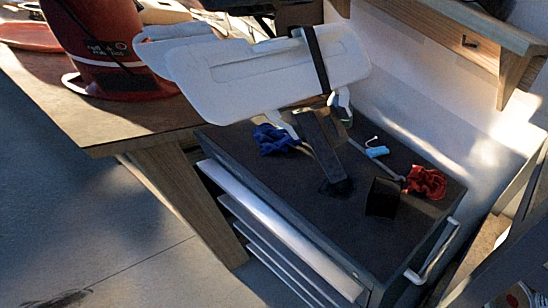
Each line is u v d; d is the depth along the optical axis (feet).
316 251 1.696
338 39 0.915
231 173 1.874
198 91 0.673
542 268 0.688
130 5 1.786
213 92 0.698
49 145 3.851
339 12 2.142
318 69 0.882
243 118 0.773
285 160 1.935
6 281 2.693
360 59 1.006
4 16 2.070
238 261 3.530
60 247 3.050
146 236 3.458
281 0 0.709
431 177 2.321
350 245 1.615
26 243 2.965
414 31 2.073
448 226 3.254
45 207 3.279
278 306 3.434
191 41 0.659
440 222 2.085
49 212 3.257
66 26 1.588
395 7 1.986
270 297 3.475
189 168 2.254
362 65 1.023
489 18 1.032
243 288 3.436
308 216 1.655
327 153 1.014
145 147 1.796
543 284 0.720
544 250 0.640
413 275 1.884
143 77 1.931
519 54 0.899
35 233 3.059
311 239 1.697
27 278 2.765
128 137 1.694
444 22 1.847
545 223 0.593
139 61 1.898
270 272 3.703
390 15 2.046
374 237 1.726
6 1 2.129
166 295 3.089
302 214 1.649
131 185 3.869
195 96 0.672
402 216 1.960
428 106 2.403
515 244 0.685
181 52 0.627
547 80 1.746
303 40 0.824
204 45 0.656
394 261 1.648
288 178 1.820
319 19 2.462
